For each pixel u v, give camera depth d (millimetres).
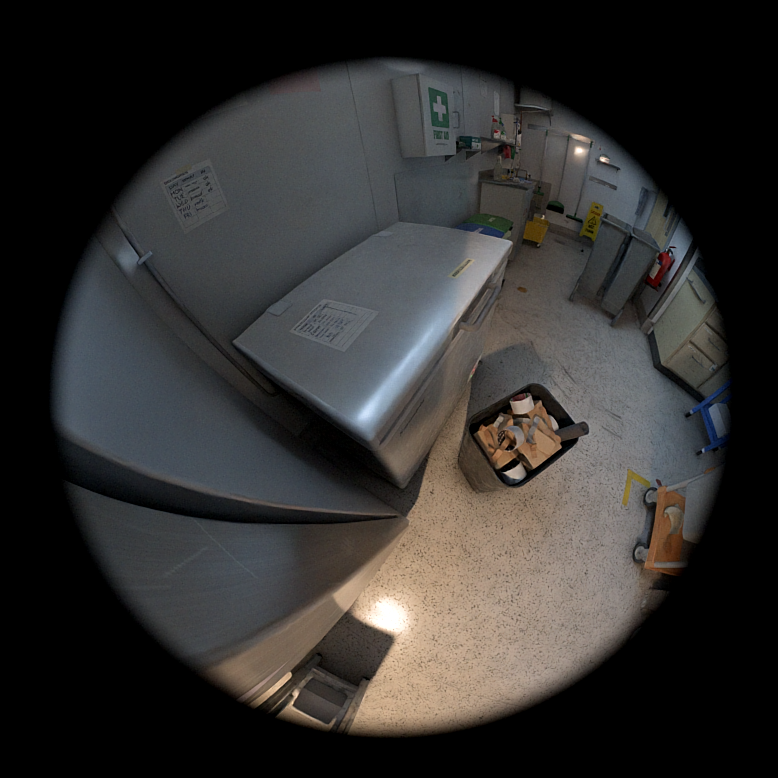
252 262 569
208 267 463
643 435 977
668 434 916
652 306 1220
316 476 333
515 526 923
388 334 486
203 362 497
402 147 700
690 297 717
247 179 395
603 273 1264
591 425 1102
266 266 617
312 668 550
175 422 92
